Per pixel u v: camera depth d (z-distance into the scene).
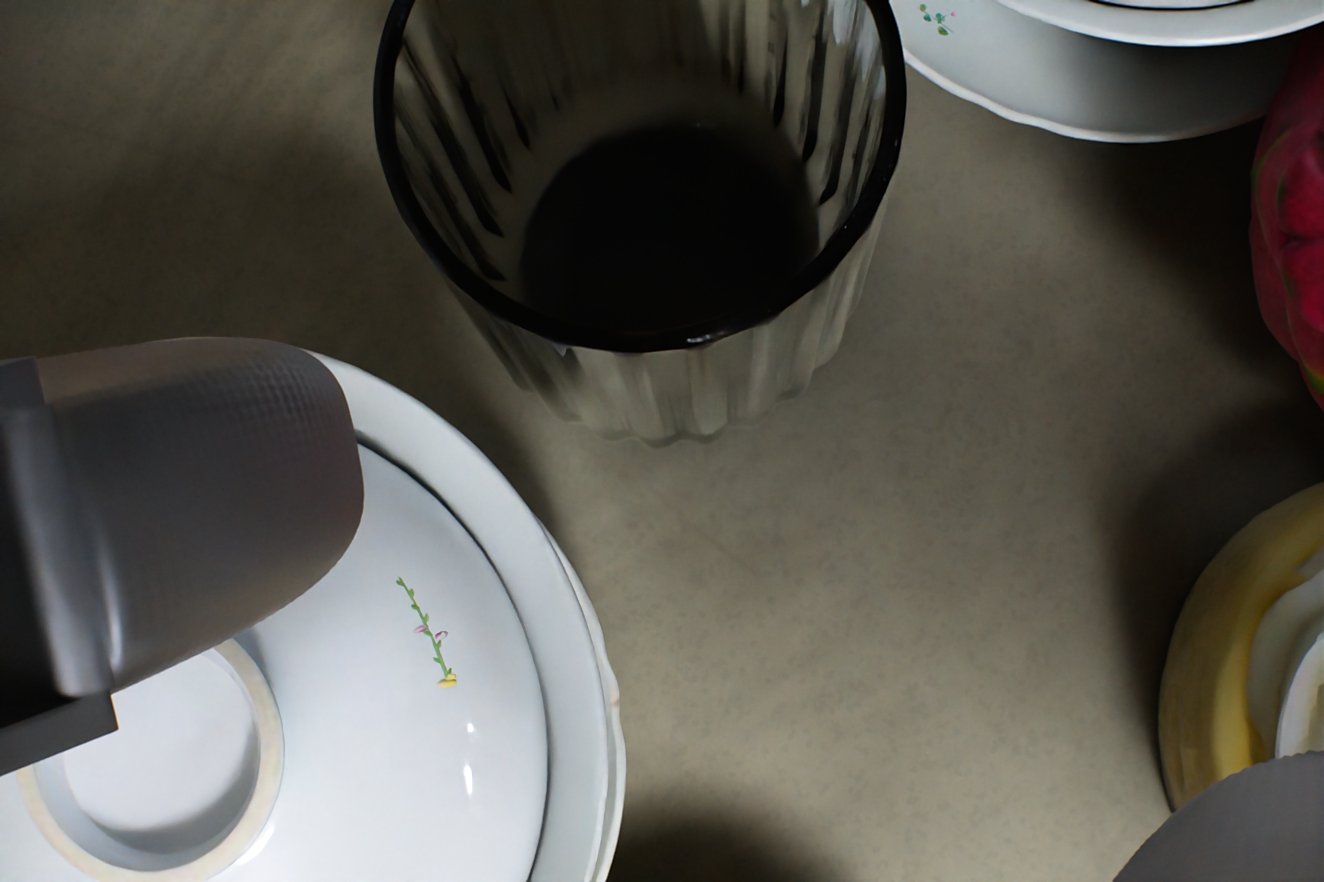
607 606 0.351
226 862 0.247
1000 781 0.345
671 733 0.347
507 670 0.271
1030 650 0.348
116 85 0.365
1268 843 0.096
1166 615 0.348
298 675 0.261
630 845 0.345
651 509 0.353
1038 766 0.345
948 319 0.356
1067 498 0.351
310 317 0.359
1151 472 0.351
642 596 0.351
